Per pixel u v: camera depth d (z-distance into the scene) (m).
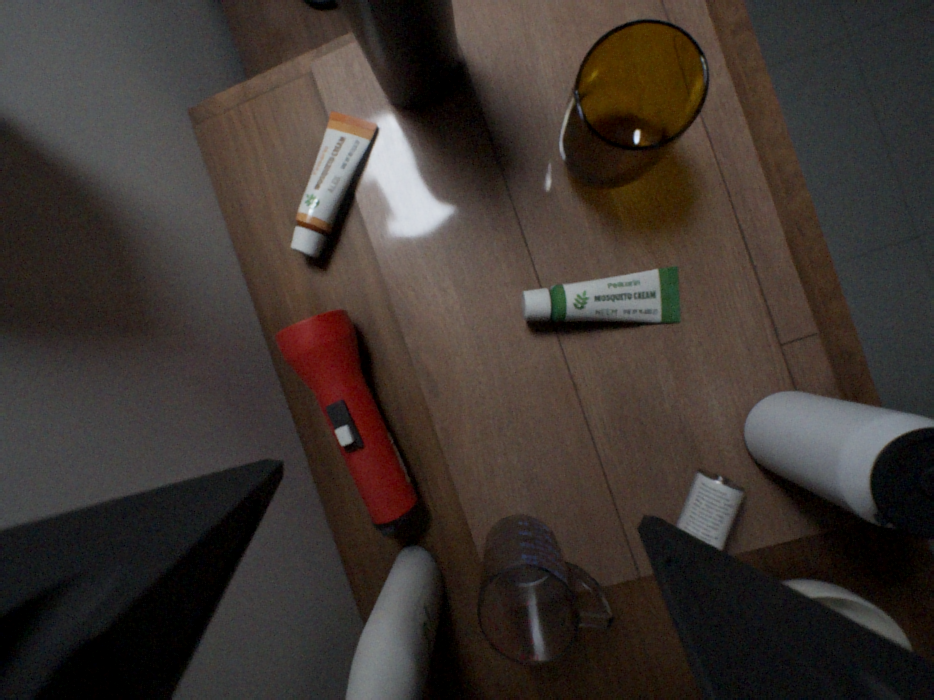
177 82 0.357
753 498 0.310
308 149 0.344
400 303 0.337
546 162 0.318
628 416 0.318
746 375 0.306
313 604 0.302
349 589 0.354
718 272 0.306
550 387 0.325
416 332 0.336
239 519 0.072
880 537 0.303
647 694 0.328
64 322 0.195
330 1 0.447
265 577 0.265
